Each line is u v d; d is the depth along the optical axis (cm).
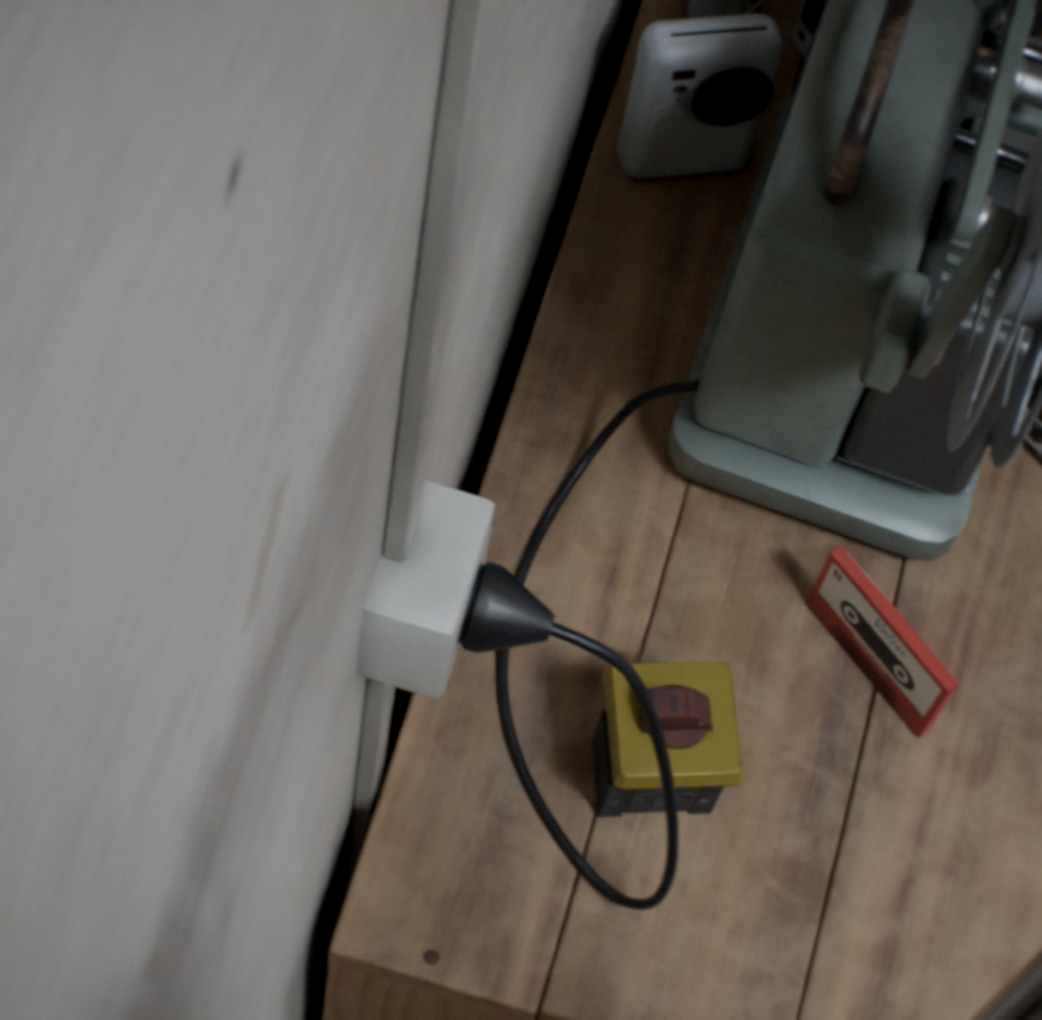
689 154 140.6
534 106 108.5
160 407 44.1
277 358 56.3
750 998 119.1
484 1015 120.8
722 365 123.0
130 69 34.3
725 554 131.1
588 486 132.2
